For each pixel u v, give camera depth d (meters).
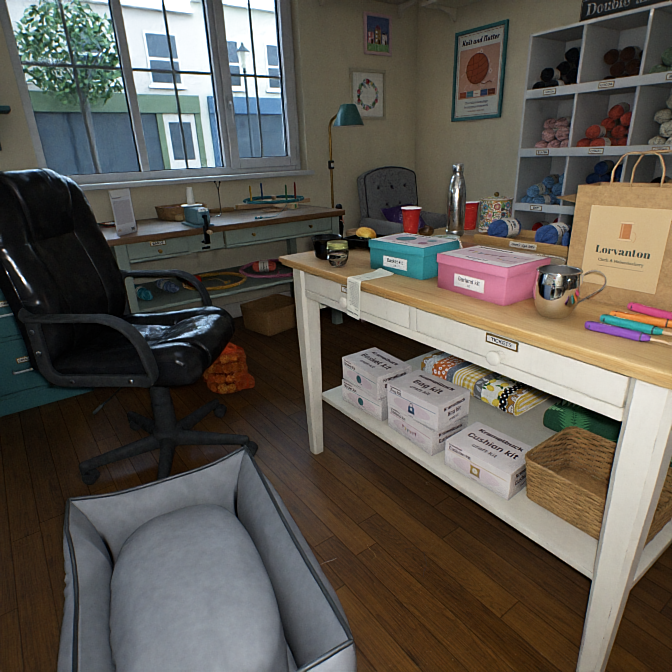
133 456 1.880
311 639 0.965
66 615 1.105
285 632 1.089
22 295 1.394
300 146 3.452
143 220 2.817
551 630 1.146
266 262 3.047
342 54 3.361
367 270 1.365
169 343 1.496
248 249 3.355
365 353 1.727
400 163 3.954
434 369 1.841
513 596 1.236
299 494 1.635
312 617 0.988
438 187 3.903
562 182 2.896
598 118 2.706
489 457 1.264
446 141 3.723
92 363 1.481
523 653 1.097
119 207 2.273
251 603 1.012
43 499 1.661
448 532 1.449
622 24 2.446
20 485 1.738
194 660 0.903
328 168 3.415
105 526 1.282
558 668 1.063
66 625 1.080
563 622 1.164
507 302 1.022
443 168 3.813
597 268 1.008
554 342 0.839
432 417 1.384
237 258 3.325
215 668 0.895
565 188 2.708
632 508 0.831
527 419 1.585
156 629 0.961
